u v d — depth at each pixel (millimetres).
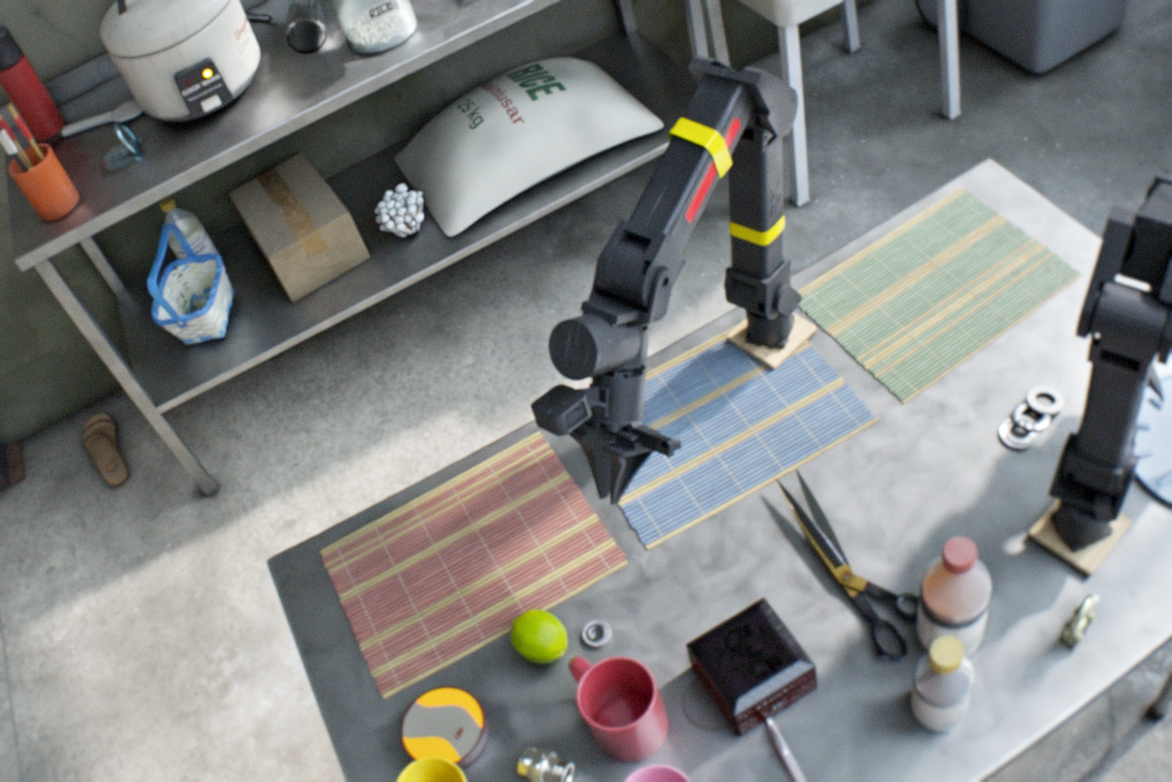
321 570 1364
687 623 1161
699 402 1377
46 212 1986
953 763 948
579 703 1033
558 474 1362
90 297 2663
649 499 1293
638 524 1273
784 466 1264
